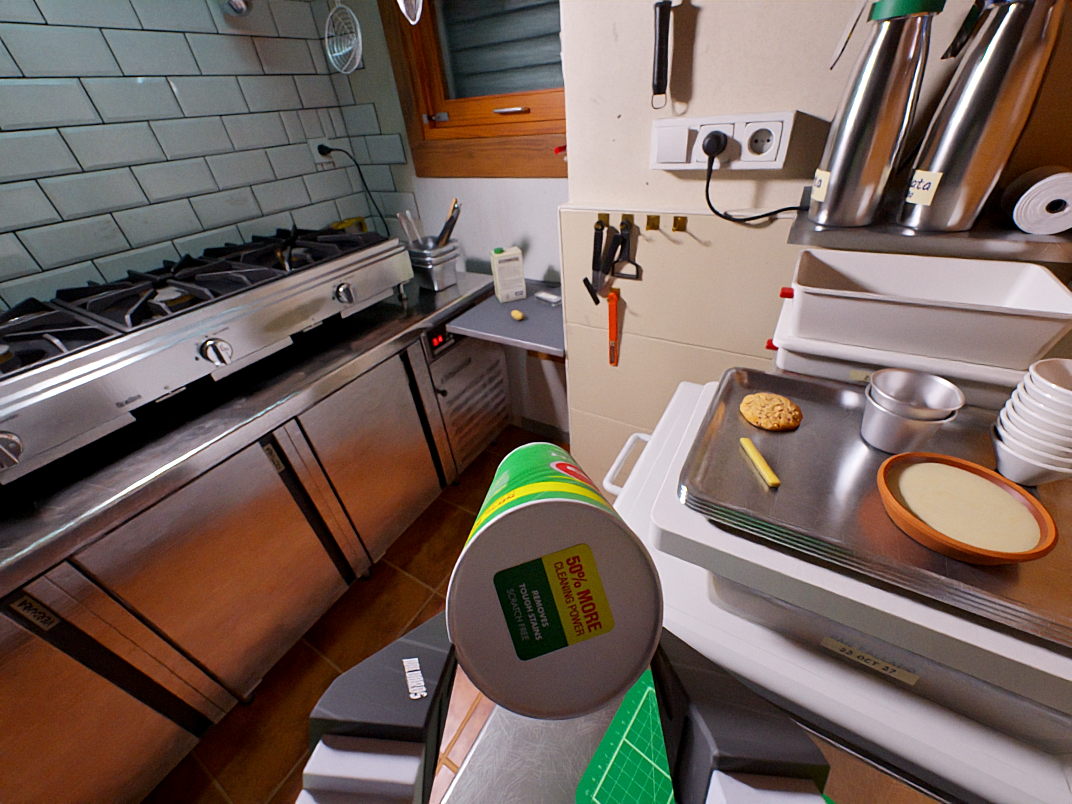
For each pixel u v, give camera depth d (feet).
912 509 1.232
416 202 5.685
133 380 2.795
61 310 3.298
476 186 5.062
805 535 1.204
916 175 1.918
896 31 1.708
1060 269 1.999
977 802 1.182
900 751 1.242
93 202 3.809
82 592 2.509
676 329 3.167
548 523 0.424
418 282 4.987
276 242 4.496
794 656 1.448
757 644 1.488
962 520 1.190
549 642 0.421
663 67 2.378
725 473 1.497
